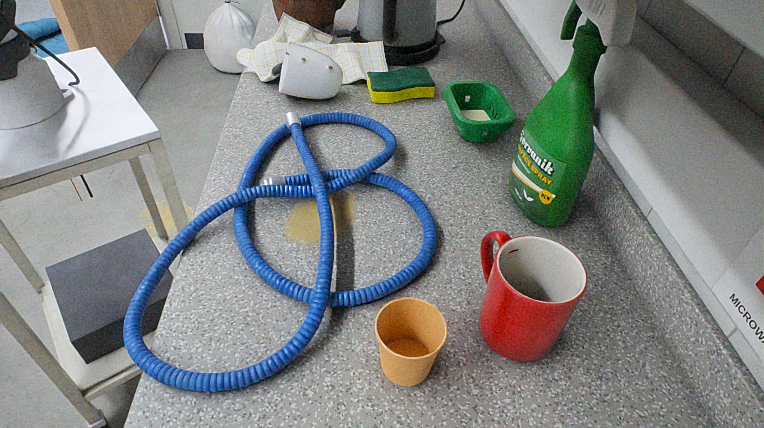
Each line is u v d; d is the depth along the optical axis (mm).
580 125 507
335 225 581
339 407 416
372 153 693
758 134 353
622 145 484
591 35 463
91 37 2114
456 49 966
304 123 727
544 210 571
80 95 952
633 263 528
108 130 866
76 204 1918
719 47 415
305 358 449
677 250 470
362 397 423
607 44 442
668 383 444
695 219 384
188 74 2748
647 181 444
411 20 863
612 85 501
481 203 621
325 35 956
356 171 614
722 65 412
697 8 151
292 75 732
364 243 561
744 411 382
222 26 2575
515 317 410
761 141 346
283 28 954
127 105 930
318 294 466
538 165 554
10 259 1698
